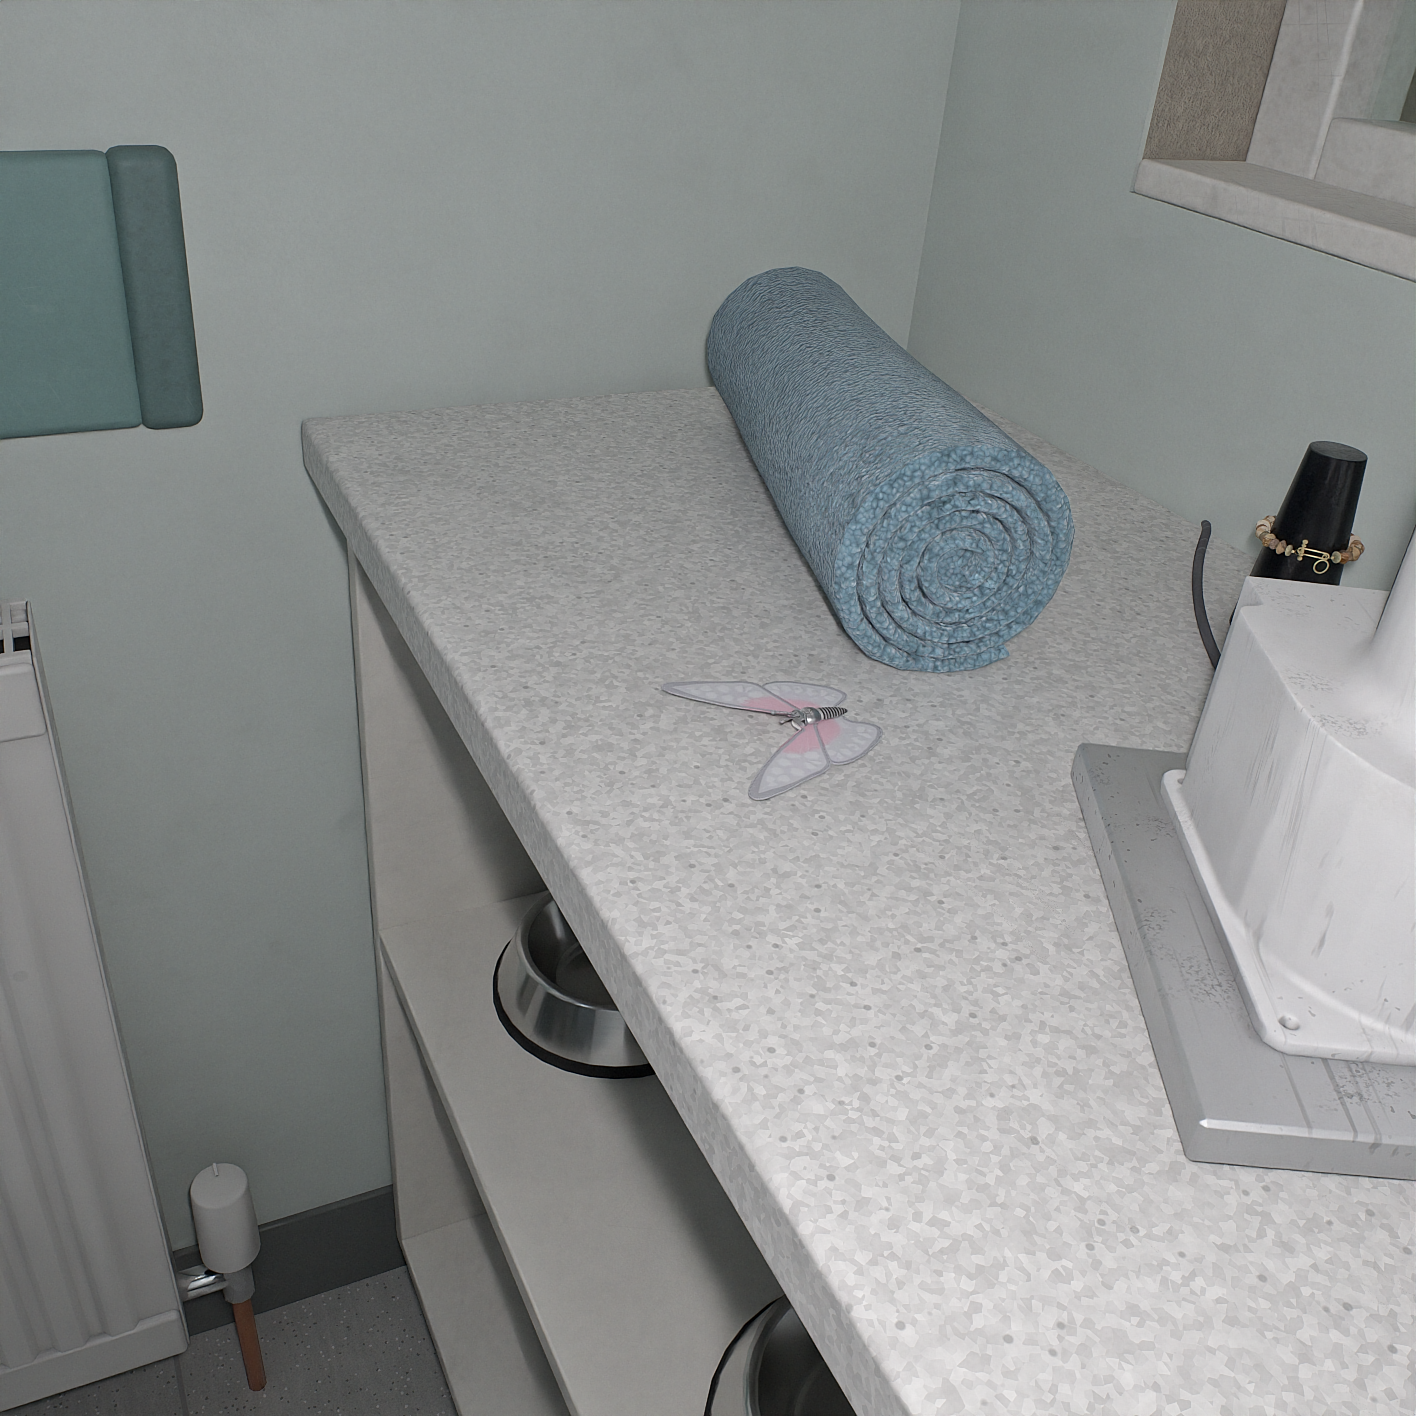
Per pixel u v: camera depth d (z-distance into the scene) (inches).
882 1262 11.83
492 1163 29.45
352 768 34.97
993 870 16.93
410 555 23.32
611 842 16.78
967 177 32.49
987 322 32.80
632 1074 31.84
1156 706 20.92
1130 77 27.23
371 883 35.39
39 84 24.13
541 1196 28.81
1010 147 30.90
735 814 17.51
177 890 34.45
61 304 25.44
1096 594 24.30
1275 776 14.32
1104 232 28.70
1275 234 24.76
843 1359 11.71
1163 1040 13.98
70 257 25.10
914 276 34.97
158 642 30.78
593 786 17.79
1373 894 13.27
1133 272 28.15
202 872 34.51
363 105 26.86
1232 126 28.18
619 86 28.98
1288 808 14.07
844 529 19.68
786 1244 12.42
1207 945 14.97
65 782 28.50
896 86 31.93
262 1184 41.31
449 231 28.97
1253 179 26.31
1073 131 28.98
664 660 20.87
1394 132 25.48
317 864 36.03
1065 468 29.92
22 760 26.49
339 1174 42.64
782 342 25.33
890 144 32.66
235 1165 37.37
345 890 36.91
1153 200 27.29
